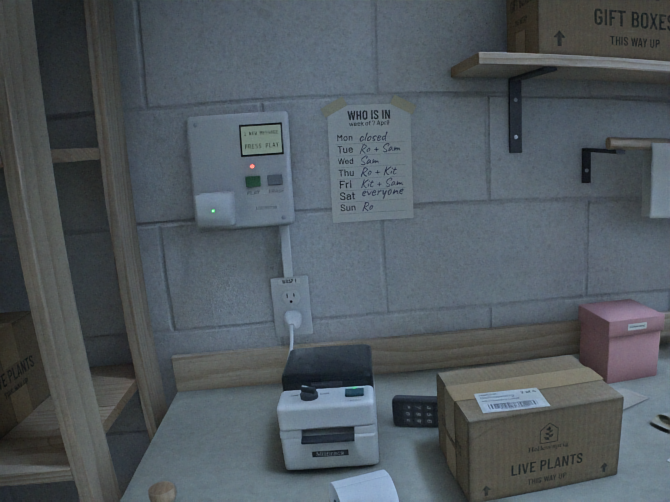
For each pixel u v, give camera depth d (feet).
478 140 3.581
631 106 3.738
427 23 3.315
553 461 2.460
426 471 2.664
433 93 3.441
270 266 3.503
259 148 3.202
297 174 3.393
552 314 4.016
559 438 2.437
